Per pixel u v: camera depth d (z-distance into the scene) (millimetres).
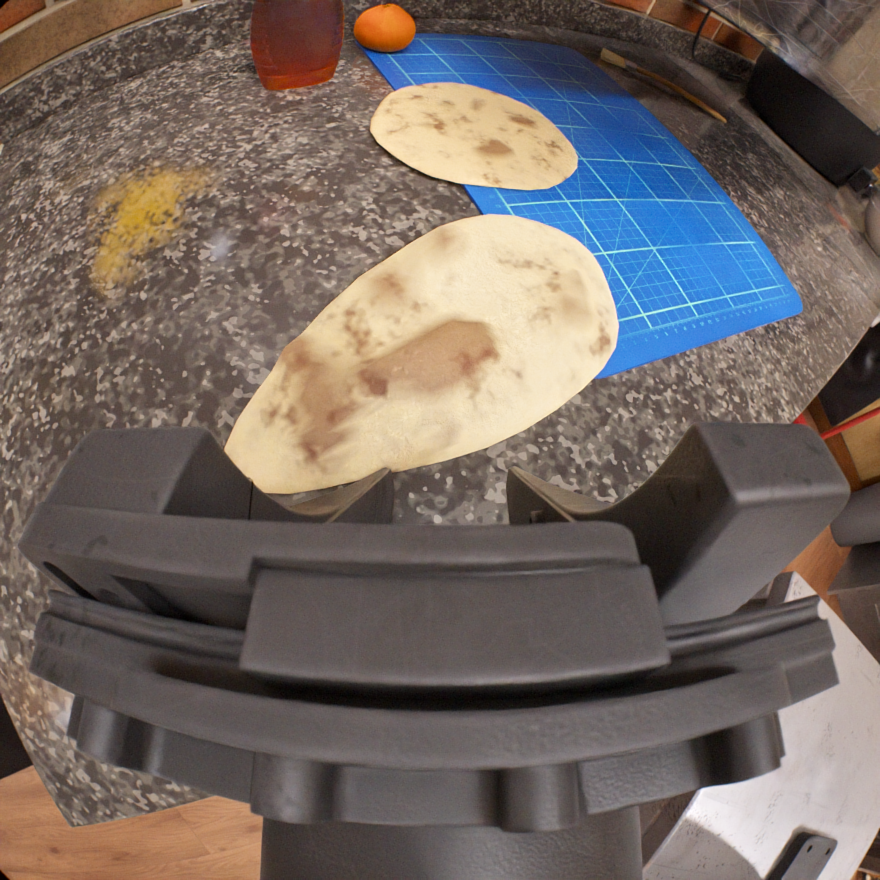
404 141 258
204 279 205
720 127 425
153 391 182
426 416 189
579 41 435
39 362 171
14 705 114
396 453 185
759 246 318
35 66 183
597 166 297
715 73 575
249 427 180
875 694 164
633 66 414
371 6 333
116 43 217
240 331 200
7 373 165
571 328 218
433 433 188
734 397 248
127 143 232
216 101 260
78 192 210
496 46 361
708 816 129
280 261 216
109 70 241
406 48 325
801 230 373
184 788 127
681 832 125
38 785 561
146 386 182
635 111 361
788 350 280
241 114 257
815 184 472
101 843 556
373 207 240
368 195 243
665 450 223
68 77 213
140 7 210
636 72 429
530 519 101
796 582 176
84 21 180
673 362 244
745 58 583
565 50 398
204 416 183
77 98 243
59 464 160
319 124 262
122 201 213
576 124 317
